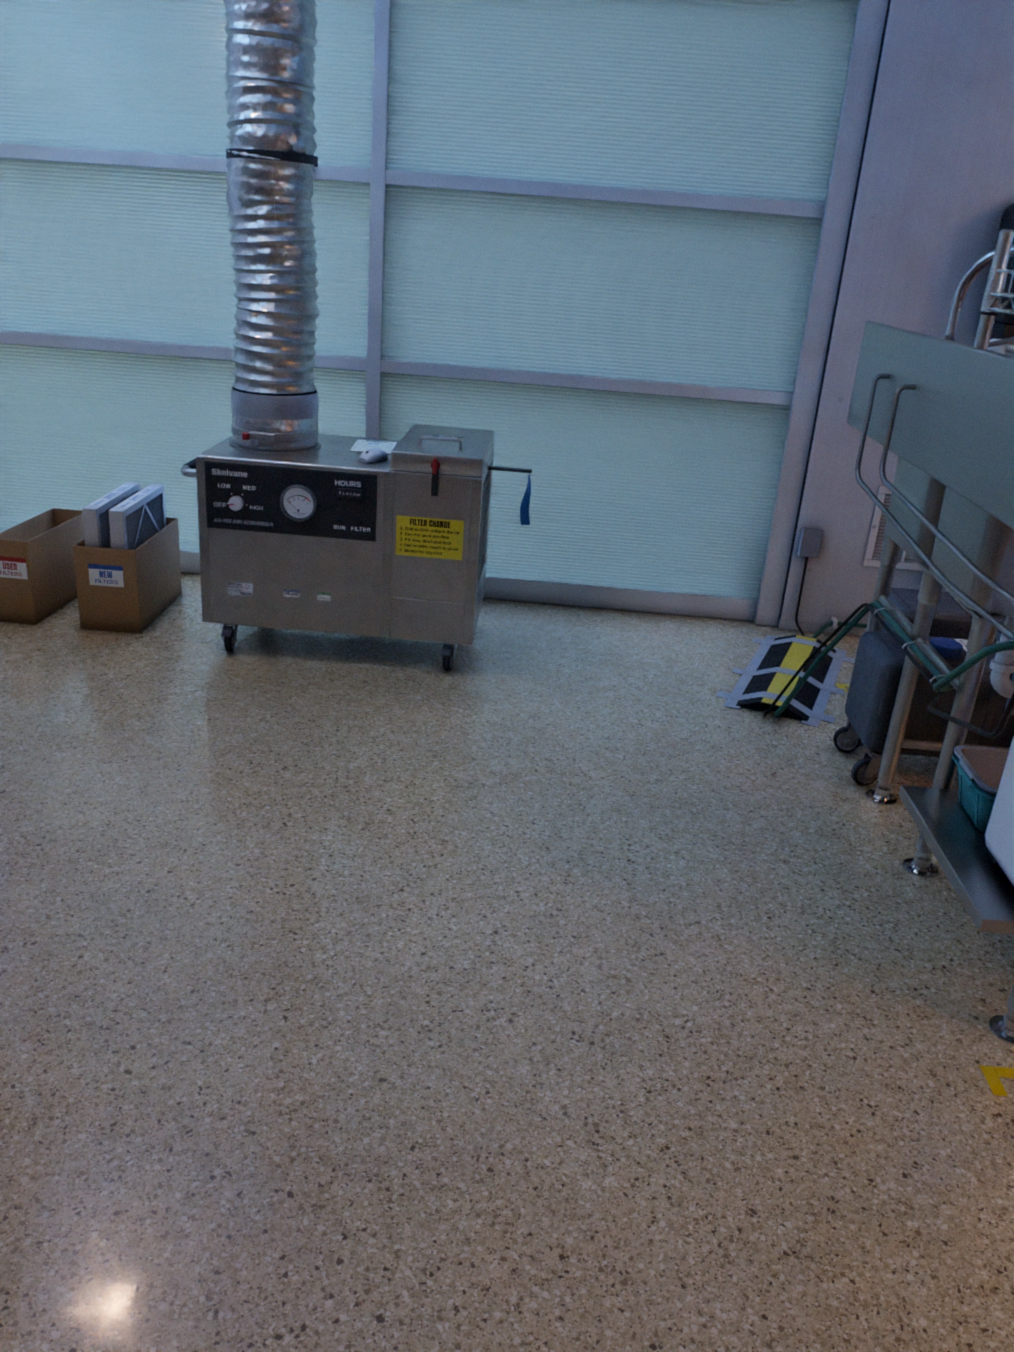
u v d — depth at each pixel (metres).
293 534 3.119
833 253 3.416
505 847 2.357
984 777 2.233
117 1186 1.458
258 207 2.901
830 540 3.763
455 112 3.354
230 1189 1.468
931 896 2.294
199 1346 1.257
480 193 3.442
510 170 3.411
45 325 3.681
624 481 3.785
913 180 3.301
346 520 3.093
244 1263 1.364
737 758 2.861
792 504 3.741
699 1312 1.346
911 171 3.292
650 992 1.930
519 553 3.910
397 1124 1.600
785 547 3.803
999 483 1.761
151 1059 1.685
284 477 3.053
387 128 3.382
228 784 2.529
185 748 2.684
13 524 3.973
